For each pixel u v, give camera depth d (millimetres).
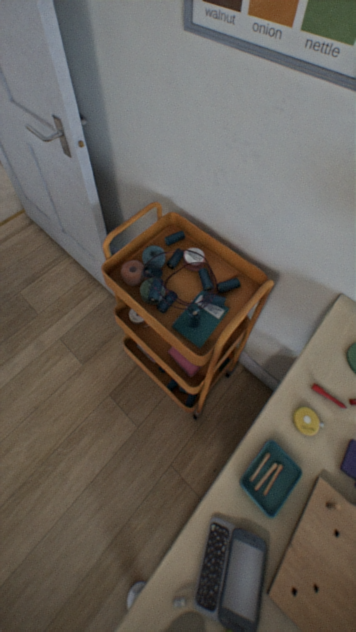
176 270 1073
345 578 524
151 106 982
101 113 1197
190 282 1045
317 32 558
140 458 1344
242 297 1013
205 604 512
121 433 1399
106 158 1370
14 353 1608
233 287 1010
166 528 1209
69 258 1969
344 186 697
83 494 1269
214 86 781
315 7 539
